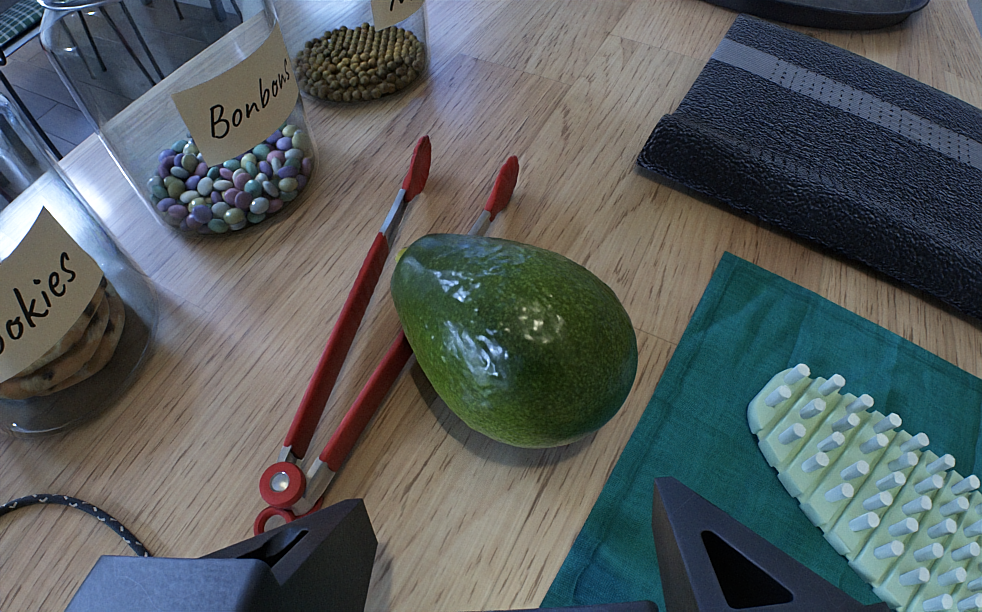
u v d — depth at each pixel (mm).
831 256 271
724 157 279
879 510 189
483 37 390
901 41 407
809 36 392
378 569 189
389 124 332
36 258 166
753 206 275
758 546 93
